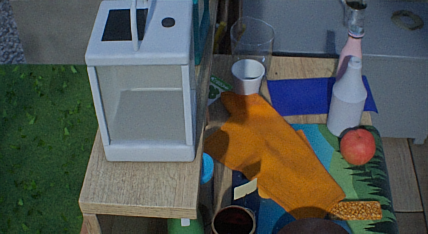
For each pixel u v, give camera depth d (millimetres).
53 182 2331
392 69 2193
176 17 615
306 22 2290
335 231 1108
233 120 1382
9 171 2382
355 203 1185
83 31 2777
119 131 657
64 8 2682
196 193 650
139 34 592
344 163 1287
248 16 2321
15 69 2904
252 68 1403
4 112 2654
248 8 2365
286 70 1535
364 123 1386
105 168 678
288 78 1511
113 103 625
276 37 2214
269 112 1407
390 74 2212
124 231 829
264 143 1317
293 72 1529
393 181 2345
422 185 2324
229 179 1263
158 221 1182
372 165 1278
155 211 643
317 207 1192
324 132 1359
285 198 1215
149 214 648
